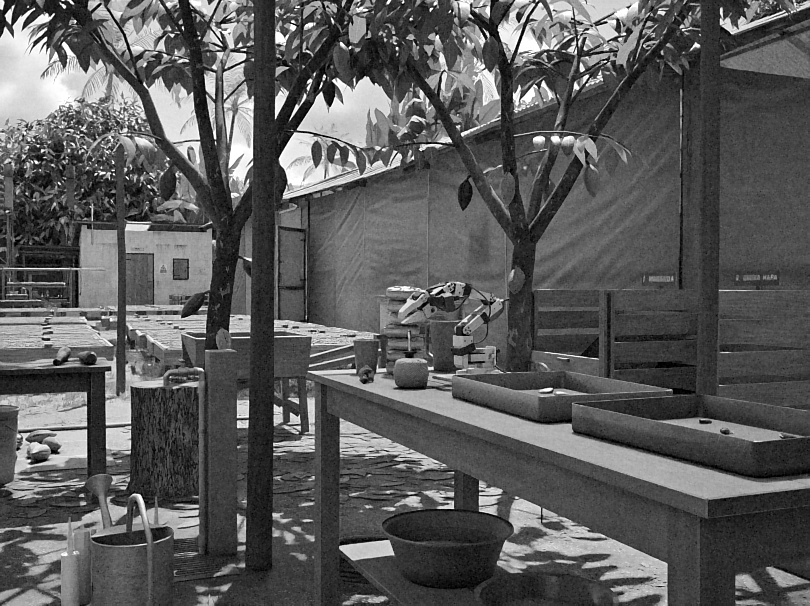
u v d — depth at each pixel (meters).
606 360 6.213
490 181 10.272
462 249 10.968
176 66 5.403
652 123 7.558
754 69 10.072
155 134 4.738
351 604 2.662
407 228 12.643
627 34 5.638
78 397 7.635
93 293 27.122
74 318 14.708
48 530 3.466
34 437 5.313
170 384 4.148
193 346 5.635
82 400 7.172
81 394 7.676
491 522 2.437
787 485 1.101
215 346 4.806
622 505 1.236
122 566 2.355
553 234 9.019
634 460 1.261
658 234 7.475
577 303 7.374
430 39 4.818
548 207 4.886
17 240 35.964
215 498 3.121
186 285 28.204
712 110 3.701
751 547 1.122
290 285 16.777
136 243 27.592
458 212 11.077
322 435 2.530
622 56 5.198
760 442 1.137
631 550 3.213
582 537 3.379
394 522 2.421
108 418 6.419
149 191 36.627
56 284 23.167
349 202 15.063
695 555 1.070
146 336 9.716
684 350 6.501
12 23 4.302
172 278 28.032
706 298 3.725
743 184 7.429
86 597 2.665
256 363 2.951
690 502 1.059
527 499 1.480
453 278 11.213
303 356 5.769
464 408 1.798
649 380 6.382
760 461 1.137
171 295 27.029
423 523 2.486
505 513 3.736
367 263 14.226
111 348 8.156
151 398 4.038
